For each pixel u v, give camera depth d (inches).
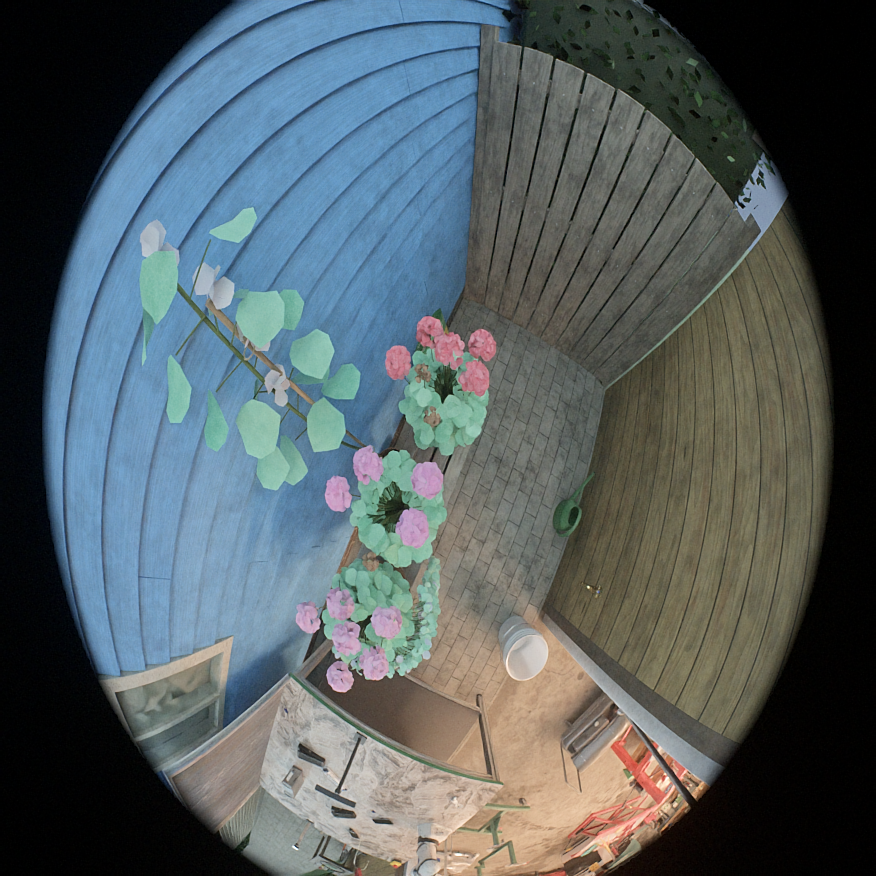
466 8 10.13
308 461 33.50
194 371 12.24
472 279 74.25
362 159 18.66
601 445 68.33
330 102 11.46
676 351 39.12
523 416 76.00
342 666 19.31
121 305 4.22
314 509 39.10
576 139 25.92
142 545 8.25
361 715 49.01
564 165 31.73
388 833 18.98
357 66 10.28
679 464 31.50
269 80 5.78
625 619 30.59
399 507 32.74
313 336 19.58
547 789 42.08
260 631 29.54
